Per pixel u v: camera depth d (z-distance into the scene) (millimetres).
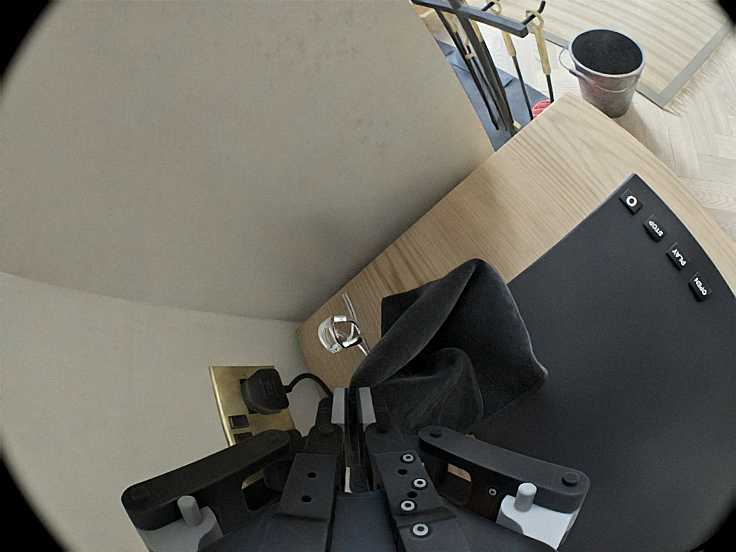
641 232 140
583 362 149
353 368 303
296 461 64
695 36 418
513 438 162
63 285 161
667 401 109
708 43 385
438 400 170
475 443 80
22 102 58
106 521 86
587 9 704
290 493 51
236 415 241
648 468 103
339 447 80
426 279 277
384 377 140
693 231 143
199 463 60
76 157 109
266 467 75
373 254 368
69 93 80
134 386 180
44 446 81
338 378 312
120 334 195
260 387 265
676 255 122
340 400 117
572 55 550
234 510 58
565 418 146
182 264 231
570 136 218
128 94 107
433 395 162
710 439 81
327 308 343
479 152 298
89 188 130
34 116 70
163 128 137
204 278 259
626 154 185
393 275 299
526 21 244
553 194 221
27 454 65
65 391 122
